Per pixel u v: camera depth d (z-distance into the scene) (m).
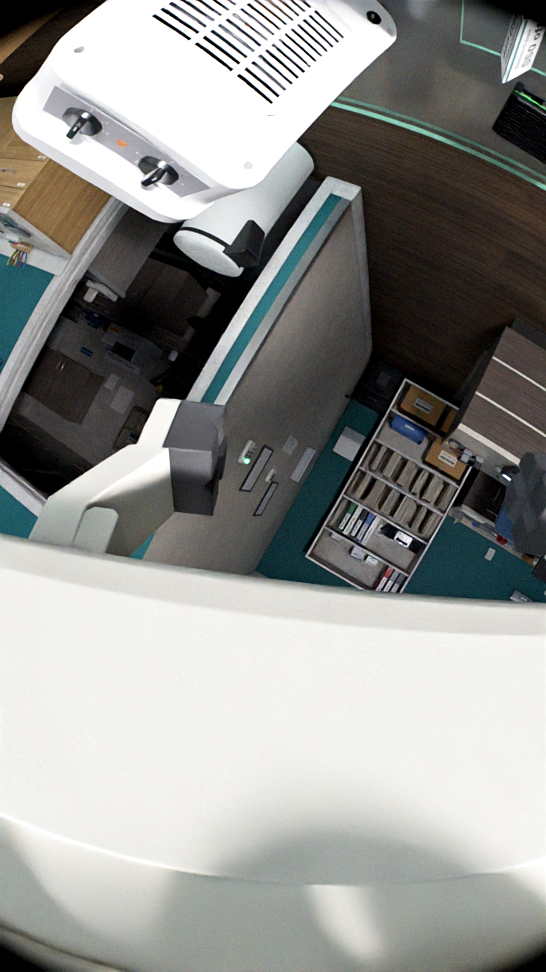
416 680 0.053
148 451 0.088
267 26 0.185
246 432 2.495
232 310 5.207
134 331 4.831
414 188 1.738
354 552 4.633
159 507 0.096
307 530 4.973
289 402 2.921
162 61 0.174
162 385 5.329
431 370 4.074
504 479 2.779
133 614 0.055
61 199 1.909
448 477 4.629
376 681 0.052
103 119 0.194
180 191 0.266
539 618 0.060
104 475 0.082
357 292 2.955
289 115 0.228
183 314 5.039
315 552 4.937
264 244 3.274
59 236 2.067
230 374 2.036
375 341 4.193
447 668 0.054
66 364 5.253
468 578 4.648
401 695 0.051
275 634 0.056
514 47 0.164
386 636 0.056
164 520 0.099
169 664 0.052
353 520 4.560
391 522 4.480
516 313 2.270
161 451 0.088
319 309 2.470
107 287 2.708
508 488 0.110
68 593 0.056
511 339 2.281
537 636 0.057
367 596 0.061
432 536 4.391
